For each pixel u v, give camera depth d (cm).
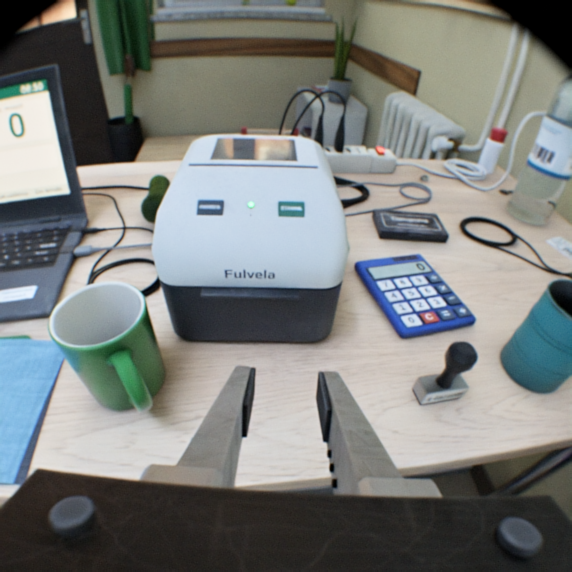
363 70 165.5
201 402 33.2
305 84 195.1
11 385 33.0
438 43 101.1
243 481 28.3
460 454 30.2
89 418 31.6
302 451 30.2
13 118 44.3
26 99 43.4
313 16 166.5
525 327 33.5
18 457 28.3
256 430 31.4
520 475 69.2
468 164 76.0
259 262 30.0
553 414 33.1
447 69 99.4
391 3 125.4
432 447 30.7
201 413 32.4
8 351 35.9
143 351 28.8
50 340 37.9
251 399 13.3
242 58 181.4
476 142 92.3
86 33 171.4
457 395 33.4
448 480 103.5
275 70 187.8
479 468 100.4
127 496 5.0
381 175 70.7
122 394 30.1
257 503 5.1
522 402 34.0
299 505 5.1
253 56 181.2
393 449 30.5
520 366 34.4
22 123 45.0
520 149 76.6
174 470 7.2
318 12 165.5
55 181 50.1
